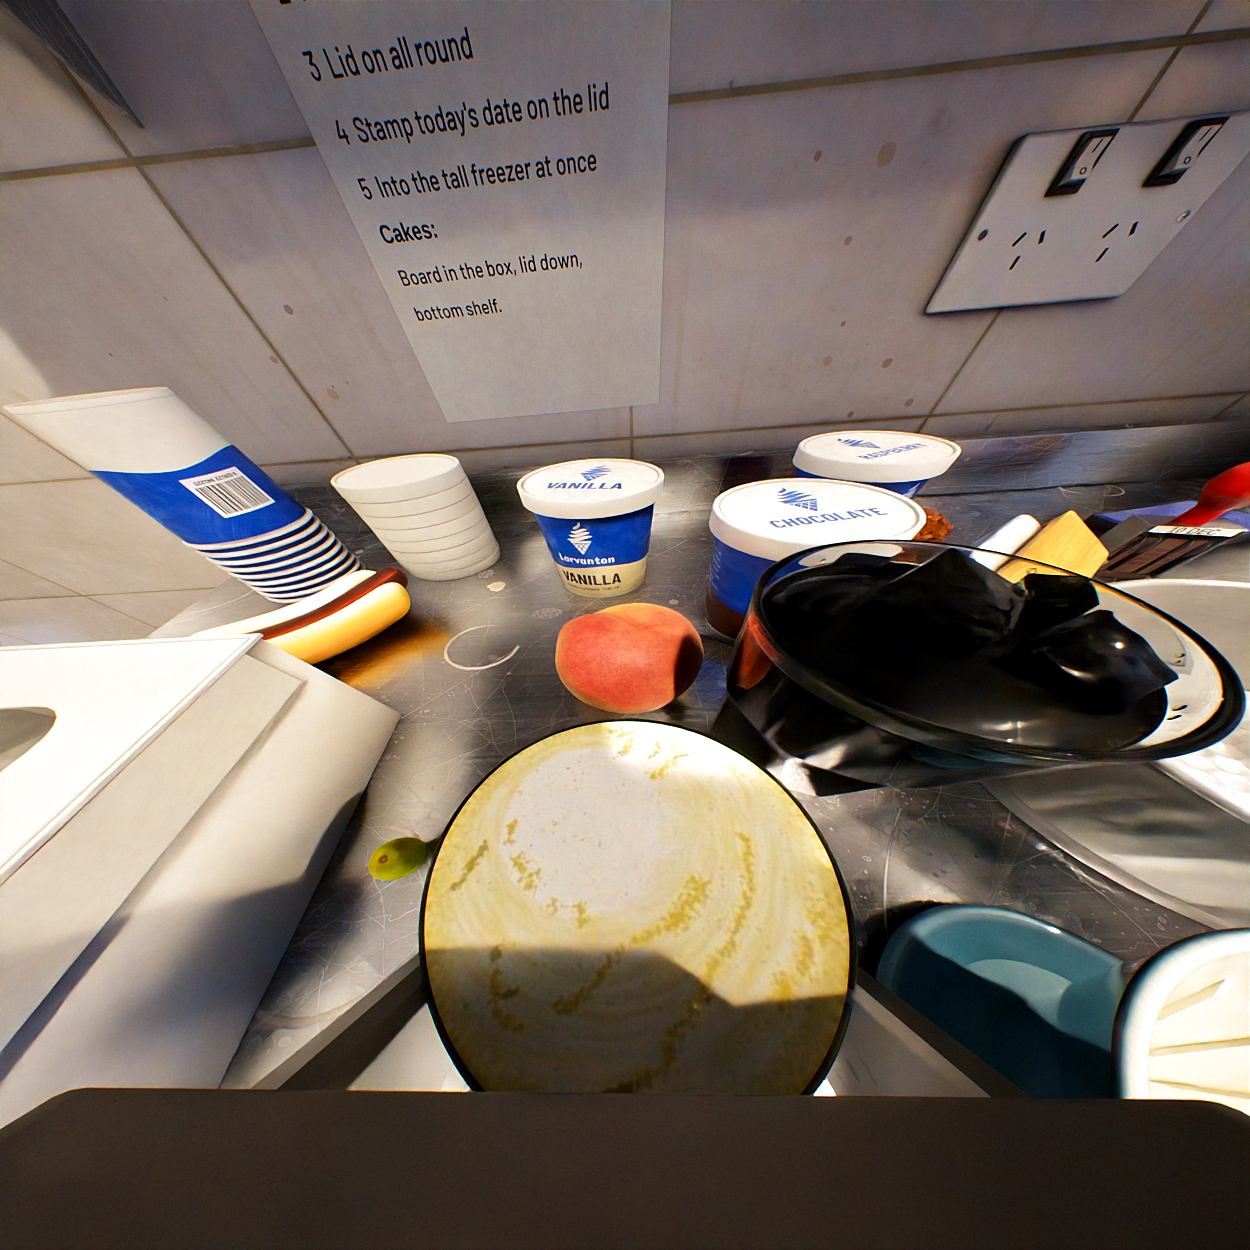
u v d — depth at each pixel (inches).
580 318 10.65
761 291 10.21
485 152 8.06
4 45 6.89
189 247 9.24
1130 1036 2.21
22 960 2.98
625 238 9.25
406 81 7.29
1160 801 4.27
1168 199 8.70
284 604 12.29
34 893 3.07
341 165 8.17
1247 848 3.83
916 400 12.86
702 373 11.98
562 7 6.68
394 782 7.09
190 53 7.00
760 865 2.56
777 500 7.15
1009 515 13.58
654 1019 2.04
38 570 19.61
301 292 10.03
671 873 2.57
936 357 11.72
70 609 22.79
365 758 7.08
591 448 14.18
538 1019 2.07
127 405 7.52
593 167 8.27
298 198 8.58
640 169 8.31
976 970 4.44
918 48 7.10
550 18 6.77
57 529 17.17
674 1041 1.97
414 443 13.86
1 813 3.31
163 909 3.93
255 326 10.66
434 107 7.56
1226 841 3.94
